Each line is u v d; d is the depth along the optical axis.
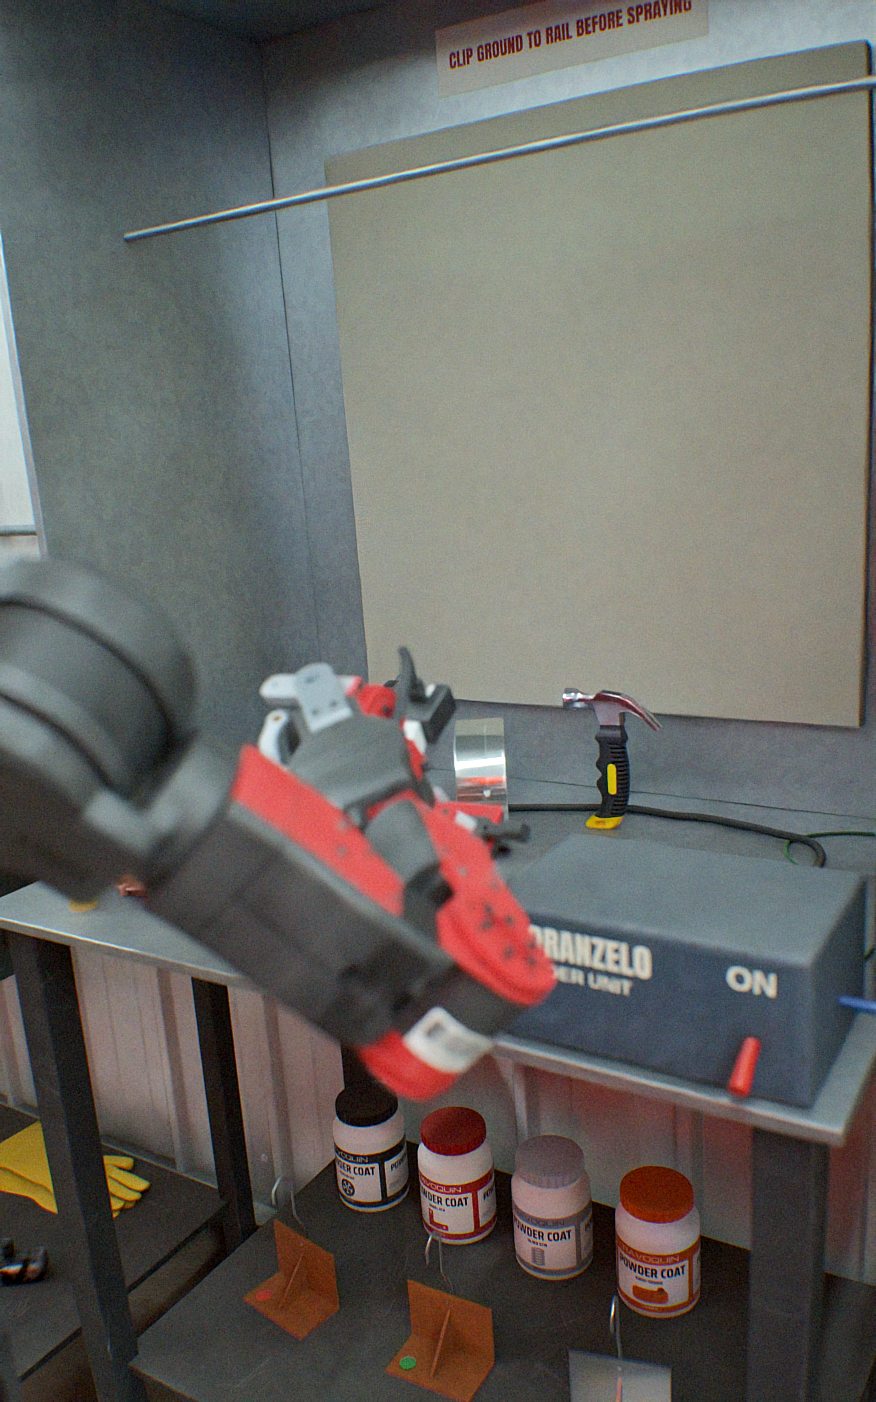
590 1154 1.492
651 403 1.139
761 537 1.113
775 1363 0.731
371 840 0.544
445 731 1.395
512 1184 1.297
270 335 1.350
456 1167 1.327
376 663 1.404
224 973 0.897
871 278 1.009
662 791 1.257
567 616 1.246
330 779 0.576
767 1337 0.730
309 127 1.291
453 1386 1.138
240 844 0.436
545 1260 1.275
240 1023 1.802
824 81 0.985
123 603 0.429
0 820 0.420
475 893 0.513
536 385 1.200
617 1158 1.470
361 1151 1.396
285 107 1.301
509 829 0.716
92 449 1.135
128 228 1.154
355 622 1.429
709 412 1.111
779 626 1.125
